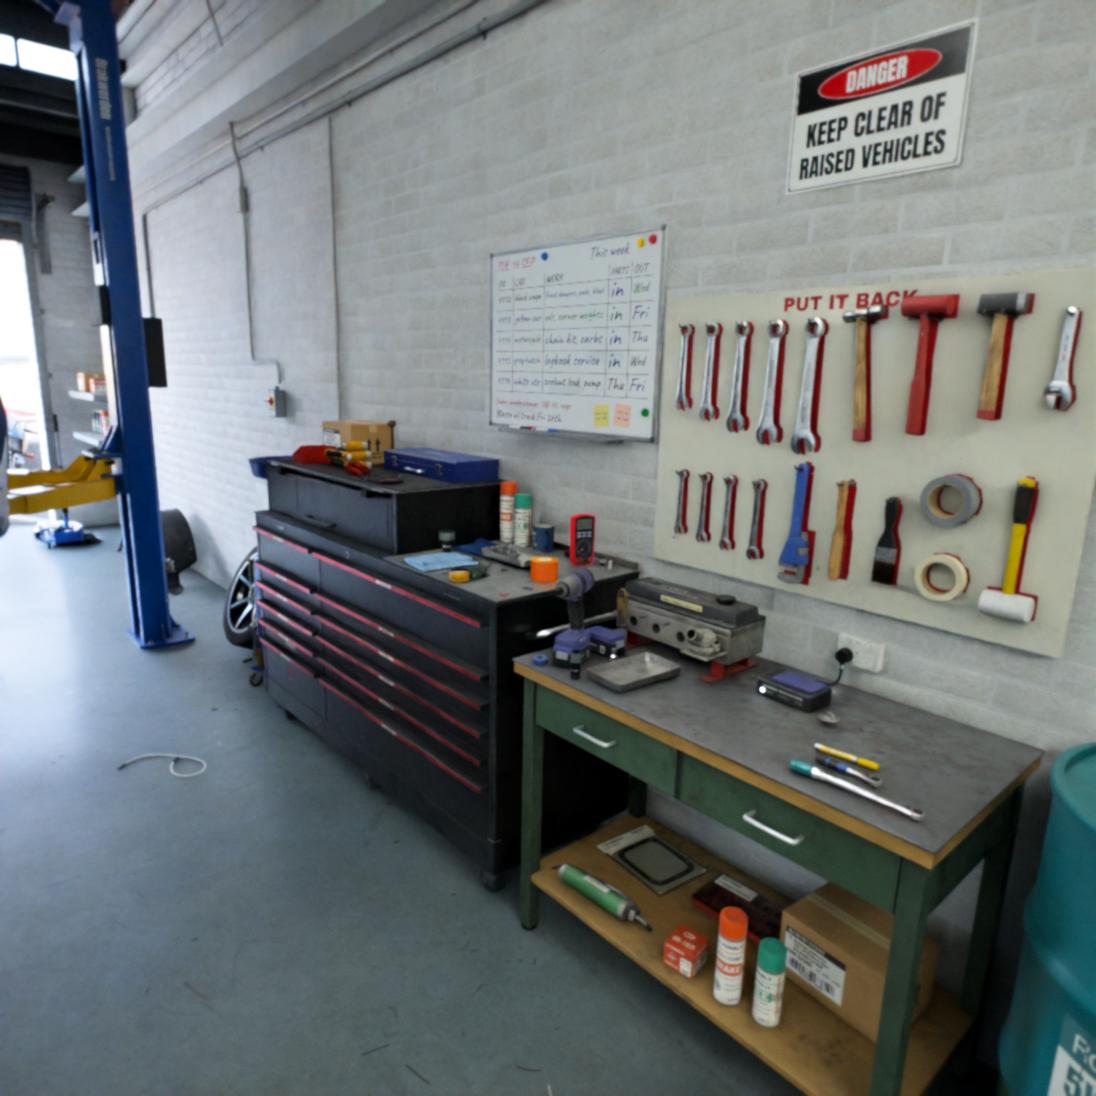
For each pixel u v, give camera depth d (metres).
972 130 1.713
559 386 2.816
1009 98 1.654
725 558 2.336
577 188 2.639
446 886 2.596
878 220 1.893
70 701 3.948
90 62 4.039
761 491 2.189
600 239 2.569
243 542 5.581
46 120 6.896
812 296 2.015
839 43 1.908
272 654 3.625
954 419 1.792
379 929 2.388
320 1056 1.941
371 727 2.930
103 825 2.892
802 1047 1.767
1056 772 1.345
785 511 2.159
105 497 4.389
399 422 3.726
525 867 2.359
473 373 3.224
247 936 2.345
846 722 1.856
